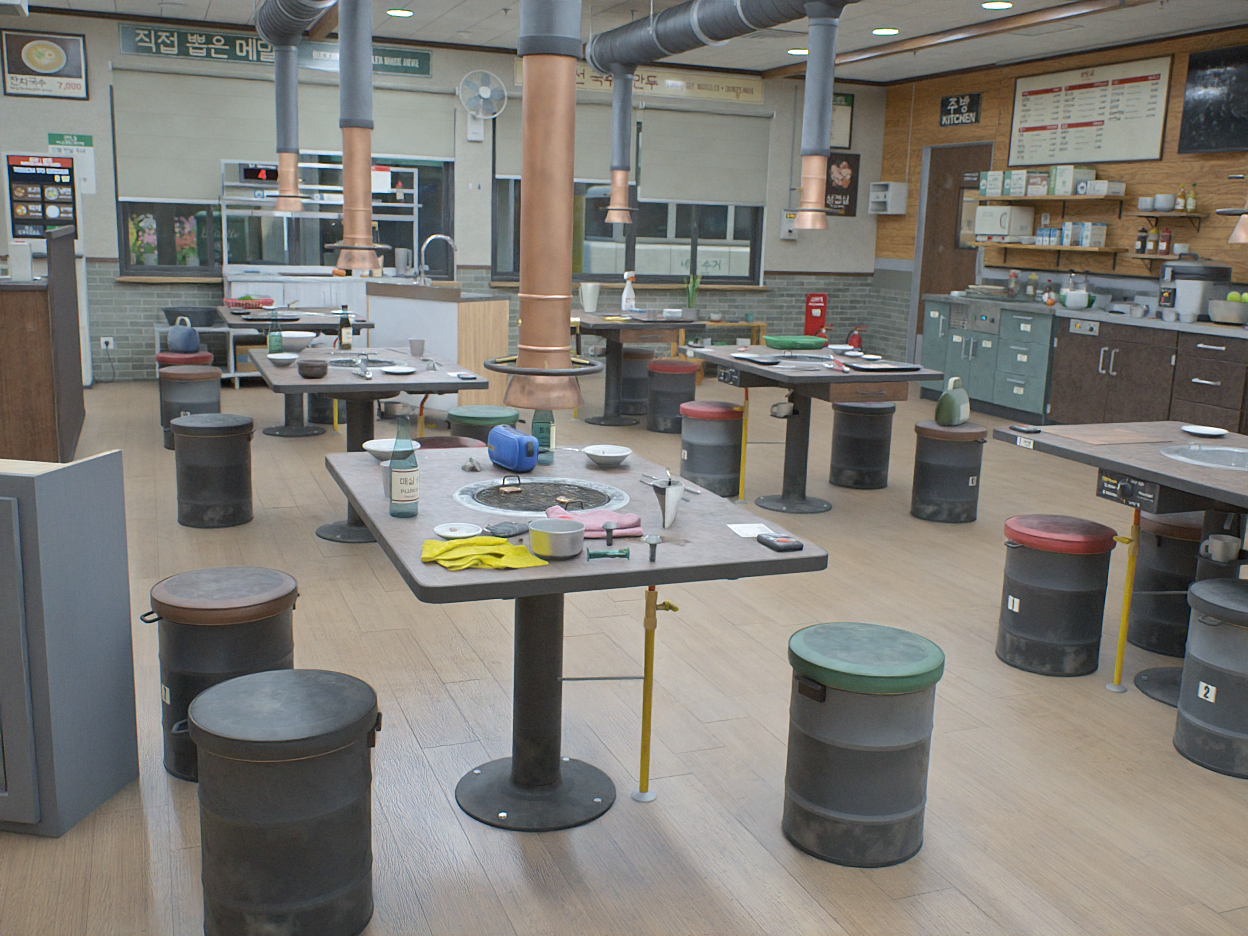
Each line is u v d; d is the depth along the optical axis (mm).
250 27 9011
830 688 2490
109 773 2718
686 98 10433
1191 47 7874
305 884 2132
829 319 11423
